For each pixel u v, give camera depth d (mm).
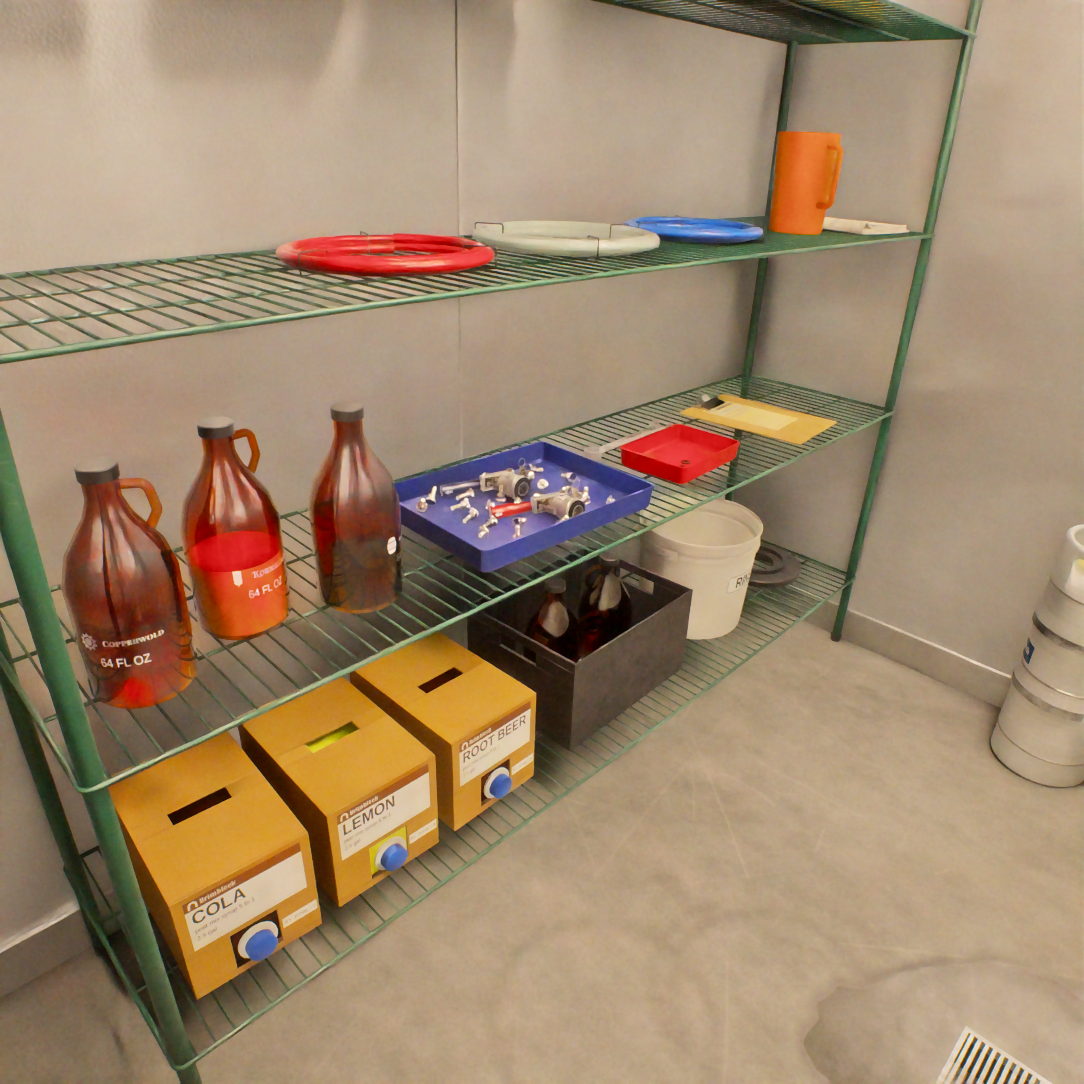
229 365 1234
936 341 1946
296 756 1264
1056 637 1708
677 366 2107
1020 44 1633
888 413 2022
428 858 1604
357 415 1012
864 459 2174
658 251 1322
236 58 1085
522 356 1685
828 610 2384
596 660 1530
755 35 1839
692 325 2092
